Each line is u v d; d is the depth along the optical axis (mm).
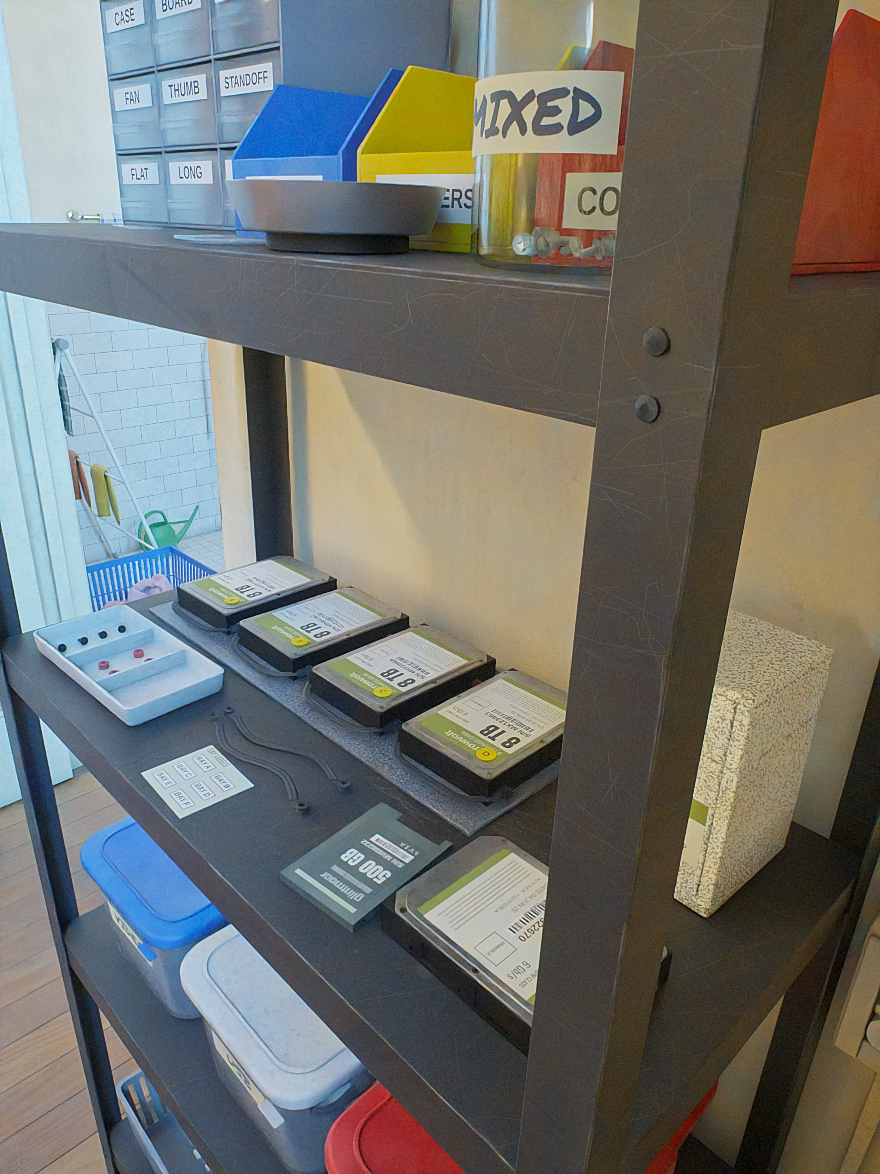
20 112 2783
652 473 235
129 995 941
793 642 546
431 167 406
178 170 685
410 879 564
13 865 1872
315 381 968
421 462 874
